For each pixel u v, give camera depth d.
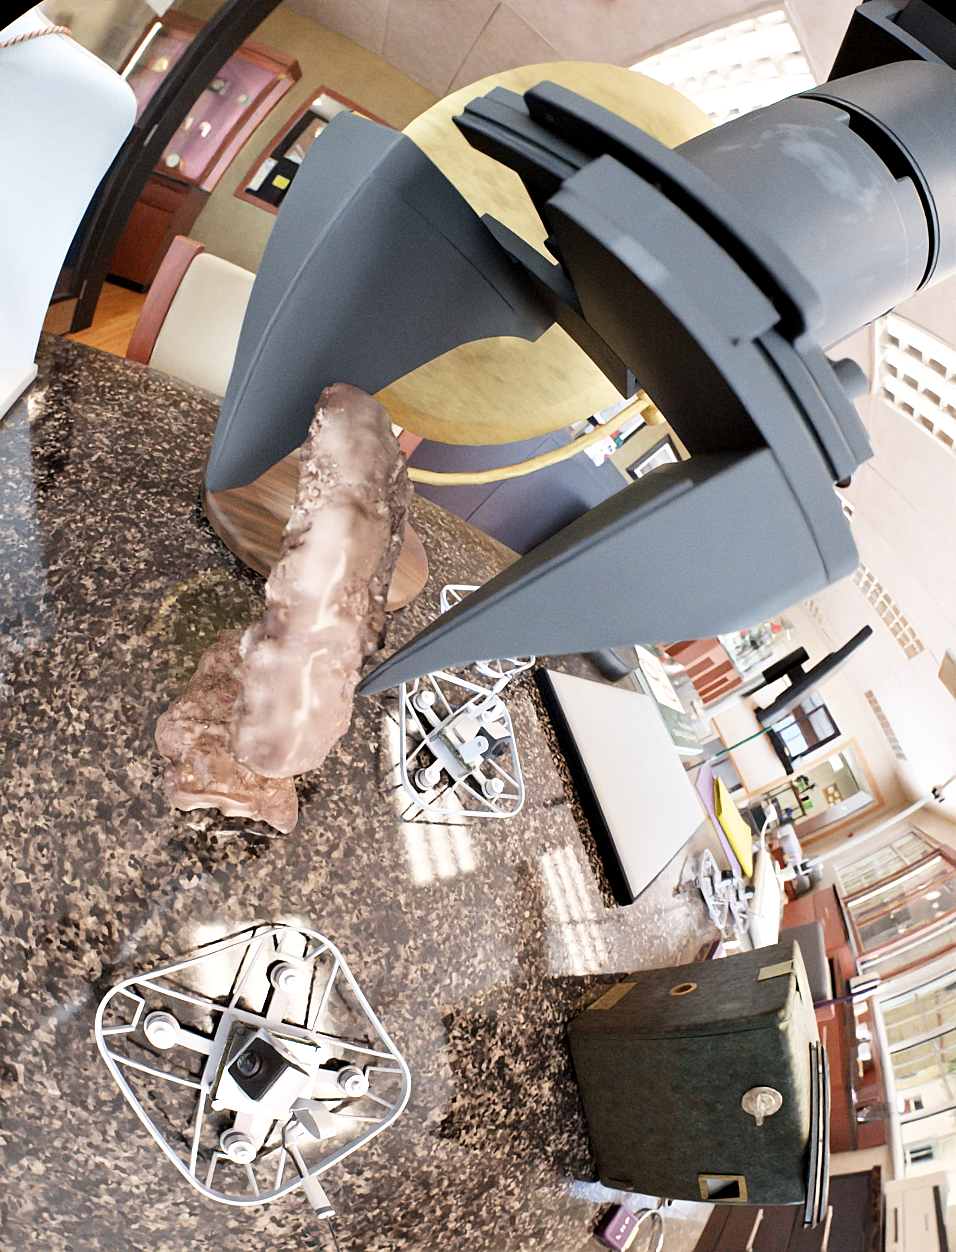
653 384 0.055
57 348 0.099
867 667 3.050
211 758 0.085
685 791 0.401
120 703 0.091
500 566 0.411
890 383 0.798
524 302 0.078
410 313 0.058
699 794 0.493
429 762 0.183
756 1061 0.061
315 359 0.053
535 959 0.147
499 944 0.141
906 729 2.436
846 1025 0.566
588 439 0.195
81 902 0.050
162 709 0.103
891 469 1.153
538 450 1.769
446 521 0.377
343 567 0.060
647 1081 0.083
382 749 0.167
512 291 0.070
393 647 0.213
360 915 0.112
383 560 0.068
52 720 0.068
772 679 0.730
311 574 0.057
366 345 0.059
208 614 0.136
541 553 0.061
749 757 5.061
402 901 0.127
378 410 0.064
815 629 4.575
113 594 0.104
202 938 0.071
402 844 0.144
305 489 0.060
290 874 0.105
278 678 0.055
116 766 0.081
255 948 0.081
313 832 0.121
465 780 0.193
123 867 0.066
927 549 1.169
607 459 2.433
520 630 0.050
